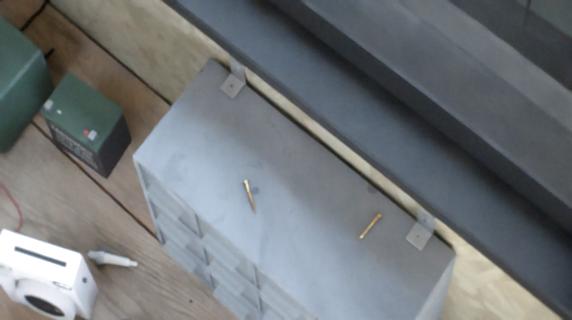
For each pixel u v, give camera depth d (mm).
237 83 1295
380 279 1183
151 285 1451
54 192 1518
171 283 1451
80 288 1365
